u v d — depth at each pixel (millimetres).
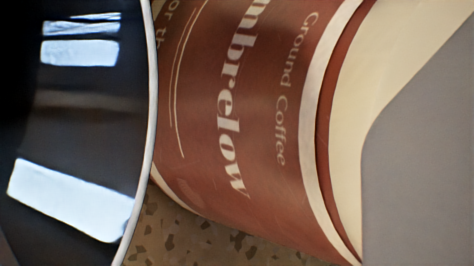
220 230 425
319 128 319
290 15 340
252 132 343
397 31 302
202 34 367
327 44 323
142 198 214
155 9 392
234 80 349
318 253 352
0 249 89
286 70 332
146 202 410
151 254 413
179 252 419
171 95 374
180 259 419
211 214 393
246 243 431
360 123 303
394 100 52
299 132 326
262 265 435
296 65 329
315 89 321
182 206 413
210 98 358
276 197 343
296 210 338
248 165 348
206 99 360
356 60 308
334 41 321
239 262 431
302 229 343
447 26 307
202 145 365
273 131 335
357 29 318
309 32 330
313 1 337
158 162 392
